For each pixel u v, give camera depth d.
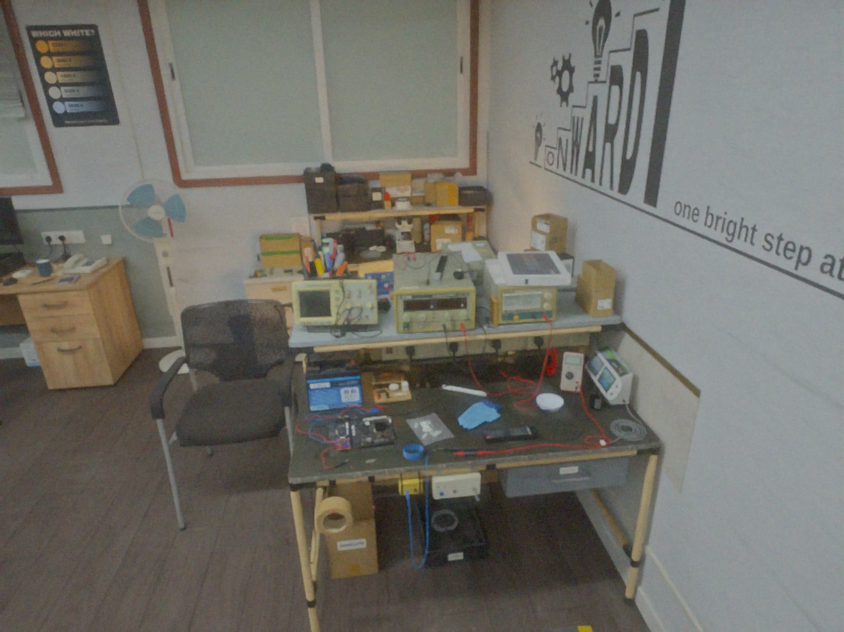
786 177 1.201
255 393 2.577
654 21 1.678
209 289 4.080
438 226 3.694
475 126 3.843
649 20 1.705
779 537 1.298
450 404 1.992
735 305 1.397
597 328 1.971
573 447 1.741
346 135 3.804
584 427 1.840
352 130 3.797
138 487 2.718
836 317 1.098
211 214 3.872
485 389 2.084
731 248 1.397
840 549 1.126
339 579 2.183
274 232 3.976
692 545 1.668
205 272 4.027
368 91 3.713
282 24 3.527
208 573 2.224
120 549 2.352
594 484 1.810
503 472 1.806
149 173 3.718
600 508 2.227
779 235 1.233
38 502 2.634
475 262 2.282
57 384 3.573
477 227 4.087
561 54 2.438
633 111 1.842
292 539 2.382
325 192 3.634
